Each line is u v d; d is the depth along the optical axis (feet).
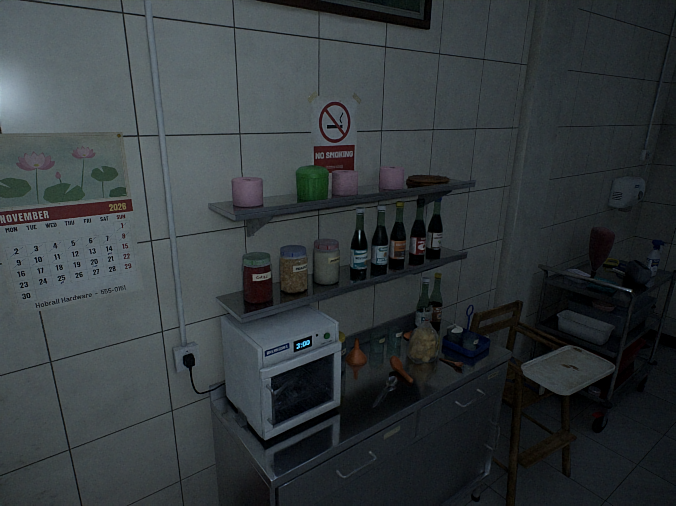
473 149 6.965
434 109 6.202
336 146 5.340
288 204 4.358
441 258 6.243
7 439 3.995
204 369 5.045
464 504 7.143
